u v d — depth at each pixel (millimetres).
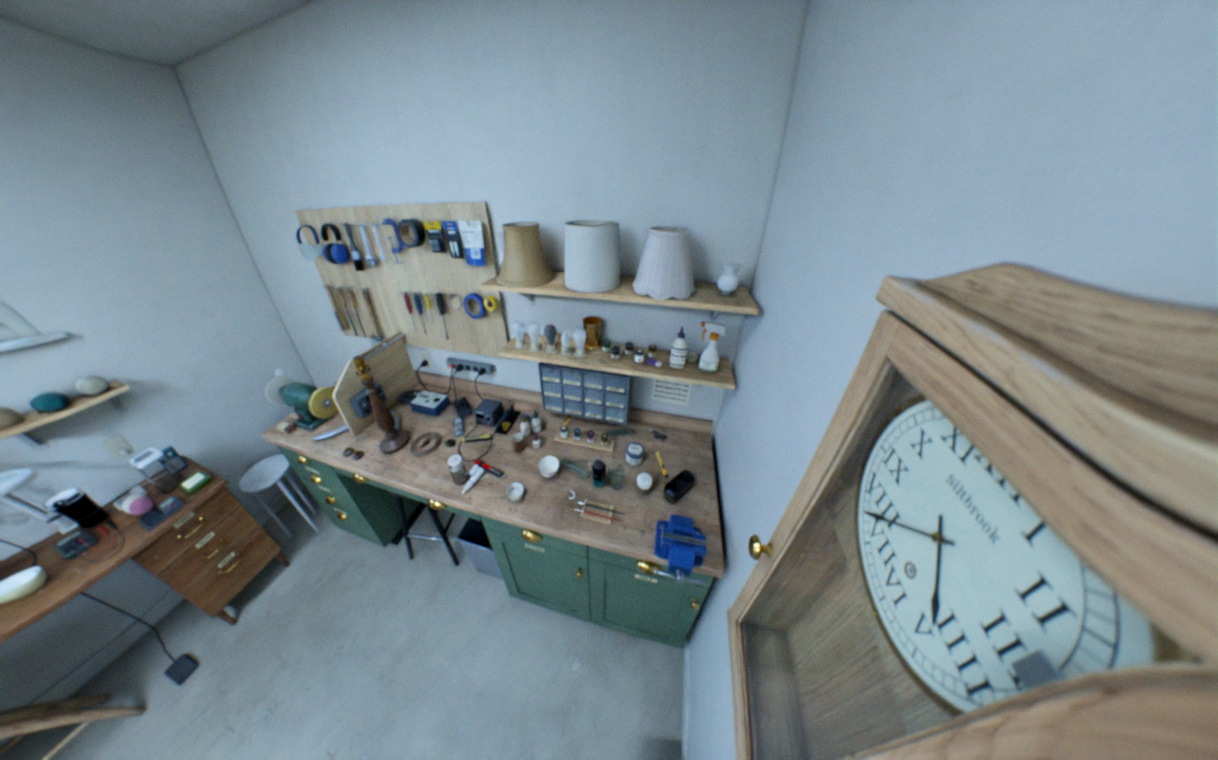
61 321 1029
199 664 1235
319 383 2198
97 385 1072
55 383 1028
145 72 1149
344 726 1141
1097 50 168
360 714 1183
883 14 408
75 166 1018
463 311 1465
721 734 773
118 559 964
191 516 1211
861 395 273
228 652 1297
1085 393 103
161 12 873
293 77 1135
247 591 1550
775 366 805
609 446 1378
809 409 595
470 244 1229
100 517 1068
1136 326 98
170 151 1284
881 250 418
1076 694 93
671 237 922
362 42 1016
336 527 1940
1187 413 86
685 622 1218
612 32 853
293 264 1666
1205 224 129
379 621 1504
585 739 1164
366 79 1079
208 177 1458
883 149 419
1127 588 86
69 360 1057
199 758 986
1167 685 79
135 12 860
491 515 1121
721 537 1124
